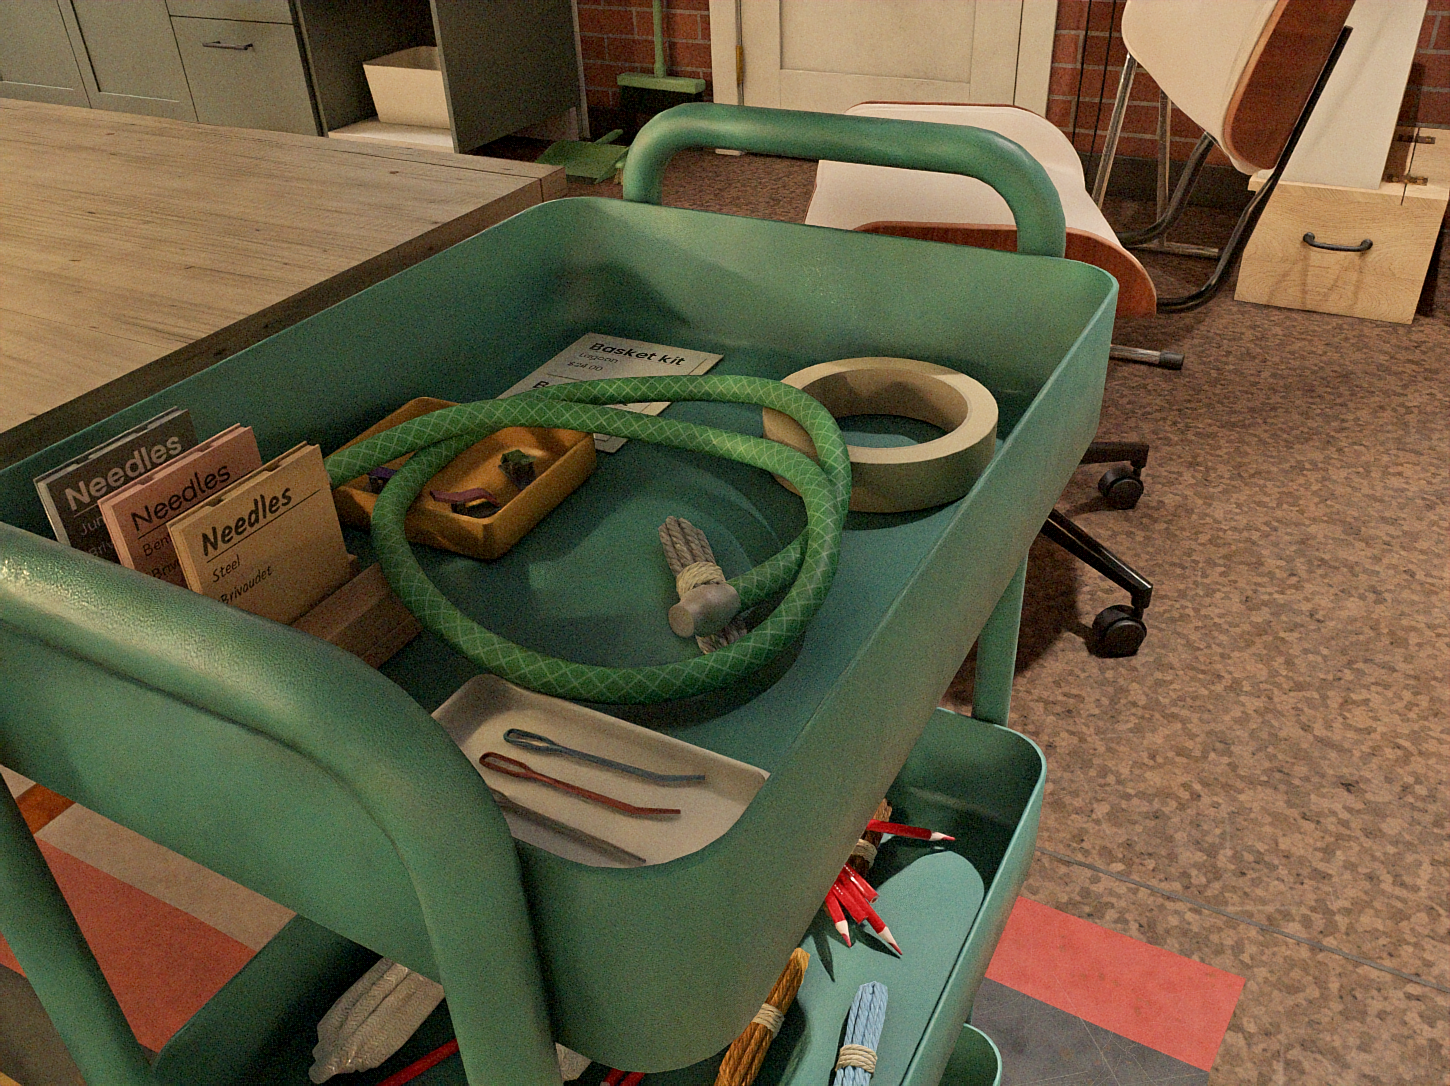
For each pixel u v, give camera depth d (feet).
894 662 1.108
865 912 2.180
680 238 2.088
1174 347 7.339
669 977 0.891
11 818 1.281
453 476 1.762
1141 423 6.544
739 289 2.082
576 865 0.839
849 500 1.545
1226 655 4.868
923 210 4.799
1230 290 8.052
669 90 11.049
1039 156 5.291
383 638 1.402
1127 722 4.561
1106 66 8.938
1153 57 4.880
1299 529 5.613
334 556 1.383
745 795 1.195
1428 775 4.267
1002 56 9.709
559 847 1.149
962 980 1.899
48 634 0.880
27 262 2.166
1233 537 5.580
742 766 1.190
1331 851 3.997
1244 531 5.618
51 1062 3.531
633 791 1.207
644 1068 0.950
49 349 1.824
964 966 1.883
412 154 2.671
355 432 1.839
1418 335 7.338
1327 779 4.271
